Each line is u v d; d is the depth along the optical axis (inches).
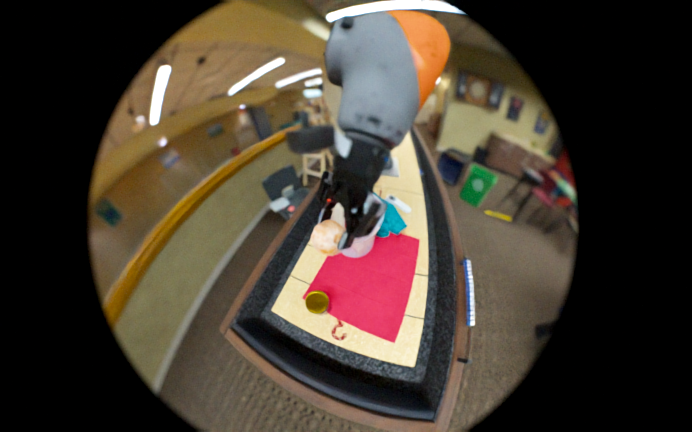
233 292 46.18
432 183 30.13
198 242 42.20
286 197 72.41
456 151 63.26
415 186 29.39
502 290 27.68
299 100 327.23
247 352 10.89
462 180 73.57
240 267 54.20
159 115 53.09
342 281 18.01
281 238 22.16
